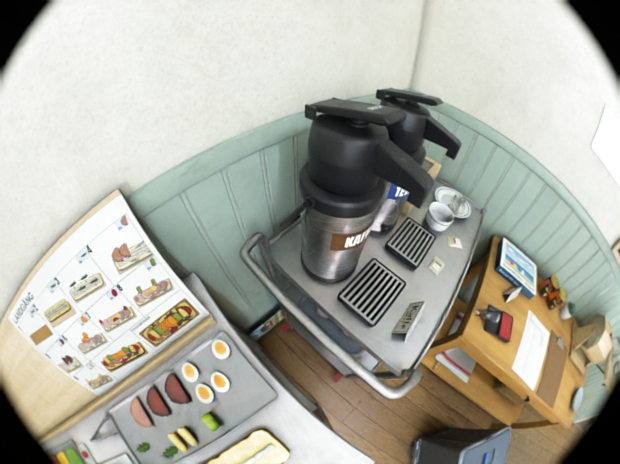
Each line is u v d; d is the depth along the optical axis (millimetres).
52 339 147
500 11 211
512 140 515
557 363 309
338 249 395
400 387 289
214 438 243
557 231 470
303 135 493
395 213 541
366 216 338
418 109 350
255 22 231
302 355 1122
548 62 196
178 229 383
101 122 169
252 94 331
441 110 688
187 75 228
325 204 314
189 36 185
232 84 291
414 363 381
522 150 493
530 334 448
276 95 368
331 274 479
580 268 373
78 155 162
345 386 998
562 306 473
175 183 319
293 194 611
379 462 651
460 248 580
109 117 175
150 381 296
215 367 342
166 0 116
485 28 317
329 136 252
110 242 240
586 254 333
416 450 631
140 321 298
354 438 781
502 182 637
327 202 311
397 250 554
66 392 141
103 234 229
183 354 351
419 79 677
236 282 658
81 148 161
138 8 97
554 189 428
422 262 551
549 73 222
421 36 532
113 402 230
